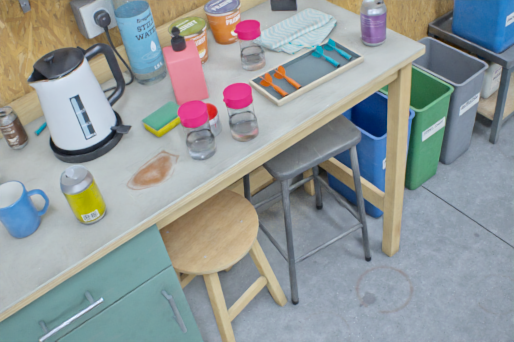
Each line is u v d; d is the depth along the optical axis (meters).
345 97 1.319
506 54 2.160
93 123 1.227
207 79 1.431
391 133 1.644
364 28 1.413
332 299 1.938
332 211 2.225
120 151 1.271
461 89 2.031
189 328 1.422
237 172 1.278
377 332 1.823
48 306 1.078
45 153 1.304
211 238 1.617
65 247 1.083
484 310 1.819
